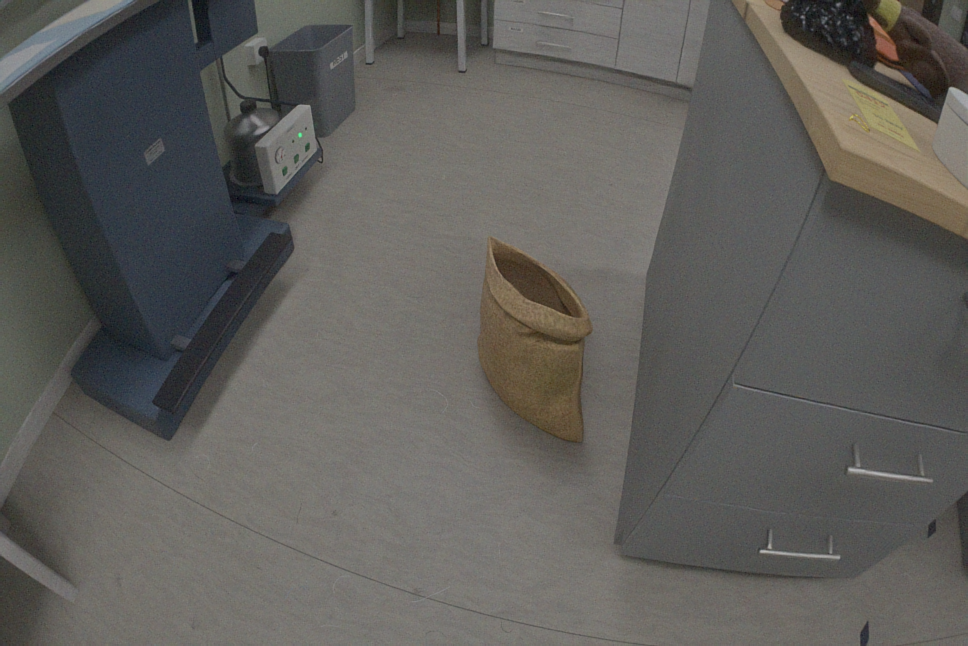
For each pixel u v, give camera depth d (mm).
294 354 1307
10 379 945
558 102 2274
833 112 346
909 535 654
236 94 1635
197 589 880
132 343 1147
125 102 817
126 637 766
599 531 1029
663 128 2175
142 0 686
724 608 897
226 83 1644
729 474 638
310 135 1639
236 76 1687
